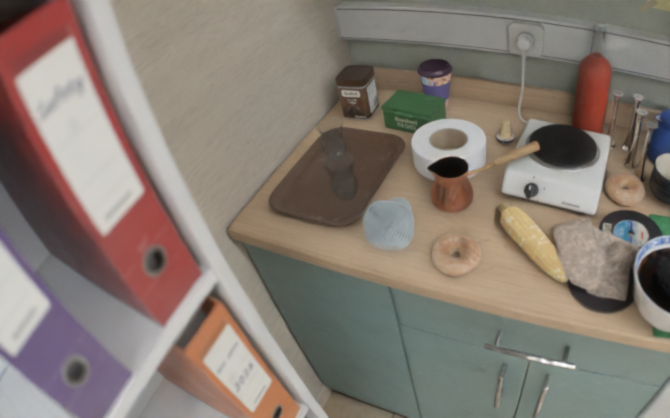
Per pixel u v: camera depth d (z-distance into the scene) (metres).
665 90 0.974
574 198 0.843
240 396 0.546
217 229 0.902
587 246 0.736
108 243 0.329
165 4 0.635
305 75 1.081
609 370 0.797
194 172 0.808
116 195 0.330
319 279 0.948
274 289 1.077
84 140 0.287
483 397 1.073
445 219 0.885
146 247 0.373
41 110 0.242
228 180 0.907
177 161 0.760
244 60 0.866
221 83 0.822
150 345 0.391
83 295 0.440
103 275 0.388
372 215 0.816
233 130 0.889
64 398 0.285
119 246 0.341
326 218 0.908
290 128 1.076
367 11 1.091
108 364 0.336
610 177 0.897
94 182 0.305
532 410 1.036
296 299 1.065
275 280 1.039
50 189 0.291
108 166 0.316
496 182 0.947
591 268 0.721
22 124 0.233
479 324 0.839
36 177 0.293
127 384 0.359
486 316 0.812
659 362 0.725
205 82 0.780
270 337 0.578
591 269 0.720
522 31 0.967
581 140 0.914
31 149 0.255
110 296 0.438
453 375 1.039
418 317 0.902
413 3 1.068
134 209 0.352
